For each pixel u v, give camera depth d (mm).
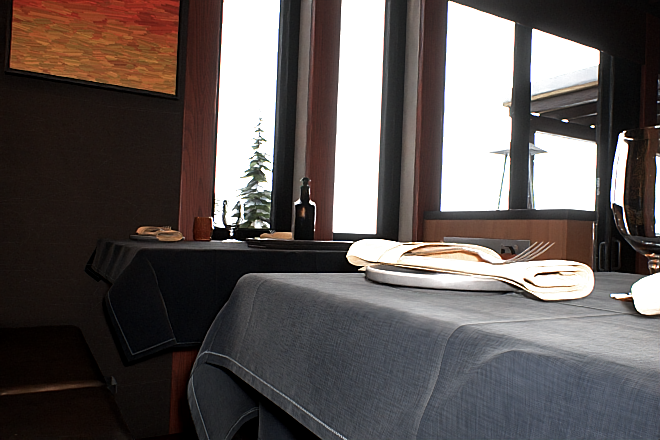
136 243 1479
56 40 1823
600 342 286
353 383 382
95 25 1883
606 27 3432
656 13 3709
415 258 559
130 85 1942
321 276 635
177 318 1249
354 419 369
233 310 613
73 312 1889
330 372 410
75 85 1890
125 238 1975
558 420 244
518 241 2150
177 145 2069
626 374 230
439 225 2571
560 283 430
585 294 437
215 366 655
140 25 1959
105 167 1940
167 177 2050
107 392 1145
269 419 666
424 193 2682
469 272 469
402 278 480
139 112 1999
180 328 1252
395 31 2795
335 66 2422
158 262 1223
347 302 431
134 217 1991
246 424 2189
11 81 1793
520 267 416
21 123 1808
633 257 3631
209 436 647
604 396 230
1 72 1779
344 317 419
